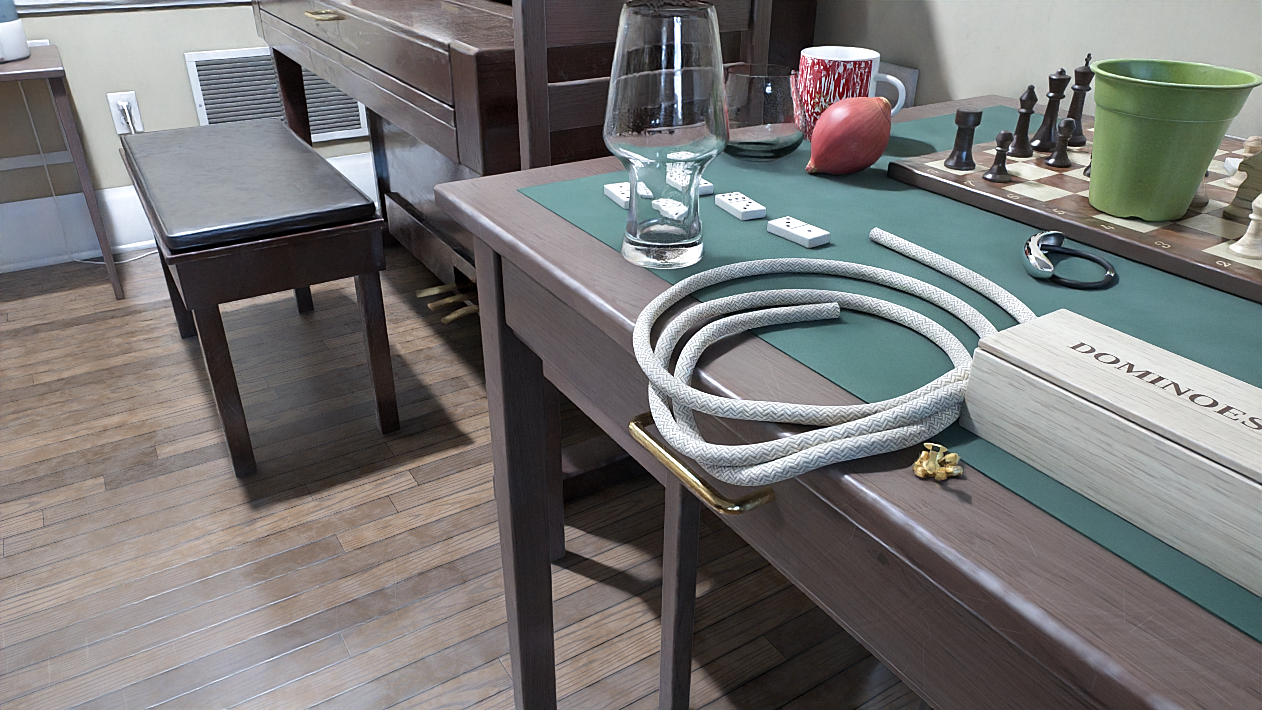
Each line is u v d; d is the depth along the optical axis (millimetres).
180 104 2577
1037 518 397
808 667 1264
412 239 2491
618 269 647
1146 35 1053
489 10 1516
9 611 1342
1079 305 597
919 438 439
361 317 1672
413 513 1561
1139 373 409
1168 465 370
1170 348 543
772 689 1228
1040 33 1164
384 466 1685
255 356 2067
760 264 631
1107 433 391
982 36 1238
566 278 634
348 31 1626
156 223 1532
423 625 1326
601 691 1222
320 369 2016
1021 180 797
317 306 2313
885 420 438
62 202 2508
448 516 1555
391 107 1519
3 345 2101
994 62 1232
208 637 1301
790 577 553
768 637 1313
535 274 673
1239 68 979
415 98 1403
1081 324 454
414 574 1424
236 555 1459
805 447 436
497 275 819
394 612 1349
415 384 1961
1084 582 360
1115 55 1089
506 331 850
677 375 506
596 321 604
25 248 2496
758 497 523
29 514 1546
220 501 1585
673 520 1019
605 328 595
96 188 2547
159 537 1496
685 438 474
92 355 2062
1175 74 721
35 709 1185
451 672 1248
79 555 1454
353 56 1650
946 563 378
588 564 1449
